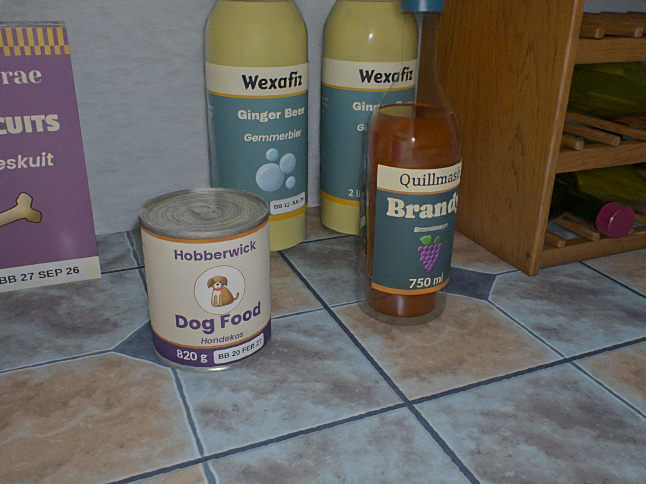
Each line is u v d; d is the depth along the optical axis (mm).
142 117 692
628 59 589
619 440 415
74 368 479
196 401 445
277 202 635
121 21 647
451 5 695
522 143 619
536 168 606
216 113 611
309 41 735
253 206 491
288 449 401
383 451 401
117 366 482
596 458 399
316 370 482
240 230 441
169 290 453
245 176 620
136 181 716
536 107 594
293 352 504
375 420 429
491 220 683
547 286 620
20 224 572
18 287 594
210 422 424
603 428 425
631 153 638
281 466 387
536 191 610
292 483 375
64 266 602
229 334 468
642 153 644
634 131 653
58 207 580
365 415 434
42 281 600
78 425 419
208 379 469
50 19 621
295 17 589
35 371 474
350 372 480
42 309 561
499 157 655
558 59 559
